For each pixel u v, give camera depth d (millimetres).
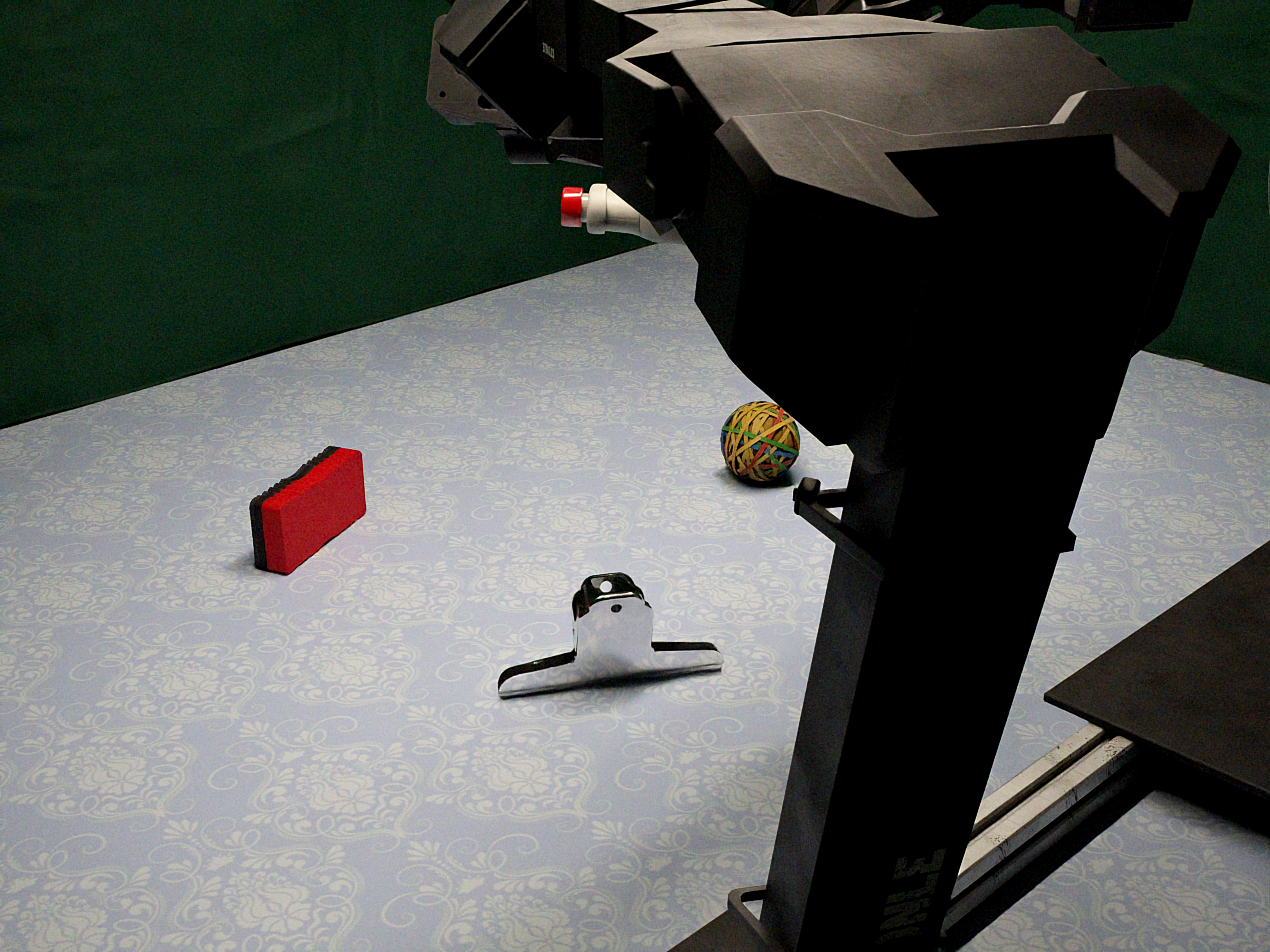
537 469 1330
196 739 972
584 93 531
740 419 1278
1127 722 922
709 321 310
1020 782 879
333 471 1198
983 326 285
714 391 1488
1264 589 1065
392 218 1639
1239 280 1499
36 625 1098
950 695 349
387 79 1585
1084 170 300
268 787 928
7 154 1345
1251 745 901
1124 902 836
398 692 1019
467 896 840
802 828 379
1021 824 845
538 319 1673
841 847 373
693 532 1224
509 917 825
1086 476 1316
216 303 1528
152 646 1072
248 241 1536
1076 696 947
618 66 338
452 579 1156
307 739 972
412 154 1633
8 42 1318
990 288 291
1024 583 333
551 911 829
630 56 348
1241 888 846
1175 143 299
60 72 1353
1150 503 1269
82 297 1426
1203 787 927
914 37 339
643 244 1910
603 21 445
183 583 1151
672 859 868
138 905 835
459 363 1555
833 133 292
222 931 817
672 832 889
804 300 295
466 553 1193
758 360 301
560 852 873
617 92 340
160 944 808
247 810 908
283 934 814
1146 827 893
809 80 318
